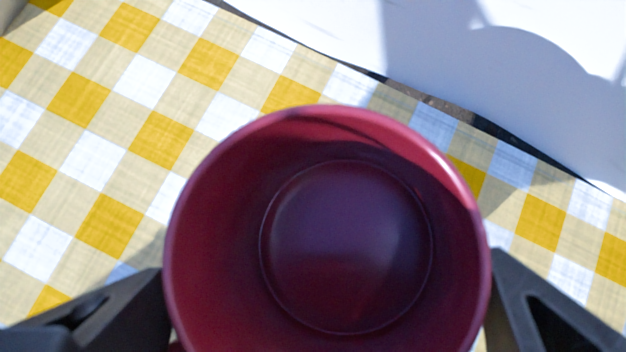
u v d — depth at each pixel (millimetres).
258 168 161
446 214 151
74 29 281
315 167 215
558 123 263
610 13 189
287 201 214
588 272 274
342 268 209
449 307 142
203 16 293
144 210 256
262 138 133
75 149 261
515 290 111
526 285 112
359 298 207
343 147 178
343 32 269
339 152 192
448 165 116
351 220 210
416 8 232
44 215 249
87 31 282
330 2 249
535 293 110
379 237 208
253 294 188
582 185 290
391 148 147
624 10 184
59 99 268
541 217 281
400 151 143
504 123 290
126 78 276
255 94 282
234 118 277
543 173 289
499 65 247
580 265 275
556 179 289
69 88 270
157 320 123
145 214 255
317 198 213
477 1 212
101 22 285
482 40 235
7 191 250
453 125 291
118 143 265
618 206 289
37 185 253
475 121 1121
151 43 284
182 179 263
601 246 280
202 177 124
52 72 272
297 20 277
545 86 245
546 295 109
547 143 284
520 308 107
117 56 279
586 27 201
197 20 292
